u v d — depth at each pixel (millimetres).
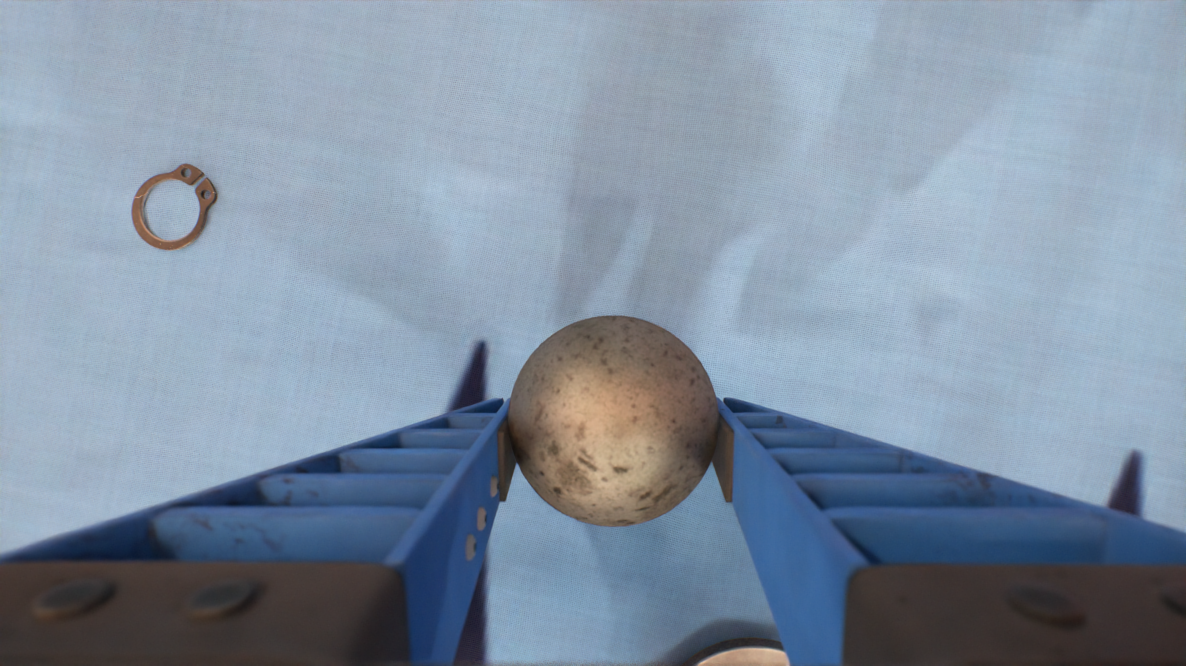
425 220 145
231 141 148
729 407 124
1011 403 137
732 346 141
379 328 146
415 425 104
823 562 60
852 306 139
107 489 150
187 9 149
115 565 55
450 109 145
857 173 139
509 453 108
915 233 138
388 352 146
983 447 138
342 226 147
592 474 97
